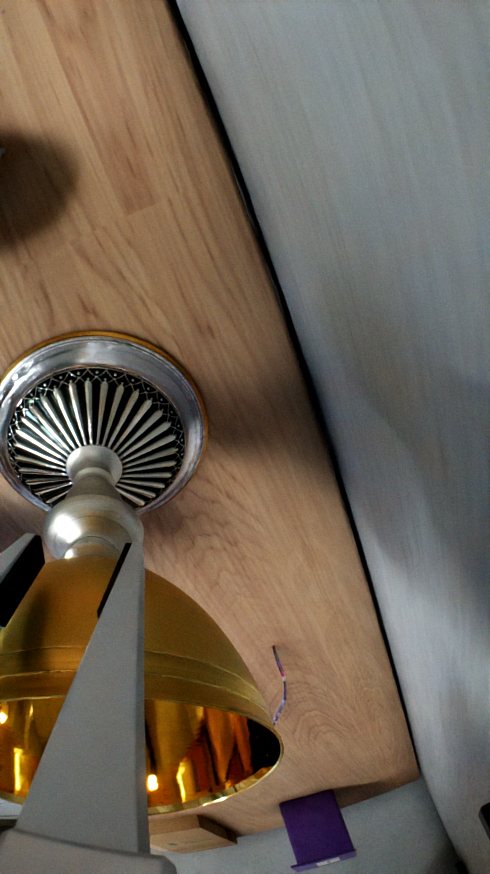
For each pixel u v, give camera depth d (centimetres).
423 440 13.9
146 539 33.0
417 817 77.5
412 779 80.3
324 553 37.3
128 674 8.7
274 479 32.8
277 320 27.5
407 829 76.0
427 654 26.4
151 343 26.6
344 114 9.4
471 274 7.7
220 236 24.6
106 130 20.7
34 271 23.2
